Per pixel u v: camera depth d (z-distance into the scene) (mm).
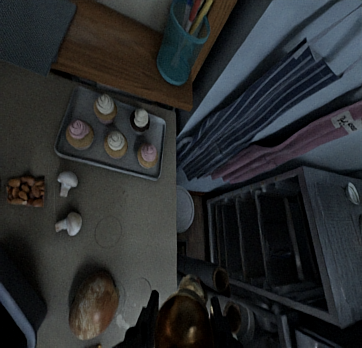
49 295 345
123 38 332
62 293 354
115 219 435
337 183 846
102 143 471
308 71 361
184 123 603
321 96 472
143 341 115
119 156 446
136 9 345
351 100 488
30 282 338
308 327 761
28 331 229
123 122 515
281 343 774
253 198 1145
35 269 347
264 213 1026
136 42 344
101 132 478
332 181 830
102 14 327
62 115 450
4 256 319
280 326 785
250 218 1197
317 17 298
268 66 385
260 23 306
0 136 382
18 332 311
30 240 356
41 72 245
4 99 405
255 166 786
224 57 397
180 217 978
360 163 938
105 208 433
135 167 492
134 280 416
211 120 536
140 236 450
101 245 407
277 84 361
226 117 481
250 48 347
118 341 371
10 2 253
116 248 419
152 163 477
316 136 550
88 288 335
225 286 550
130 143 506
